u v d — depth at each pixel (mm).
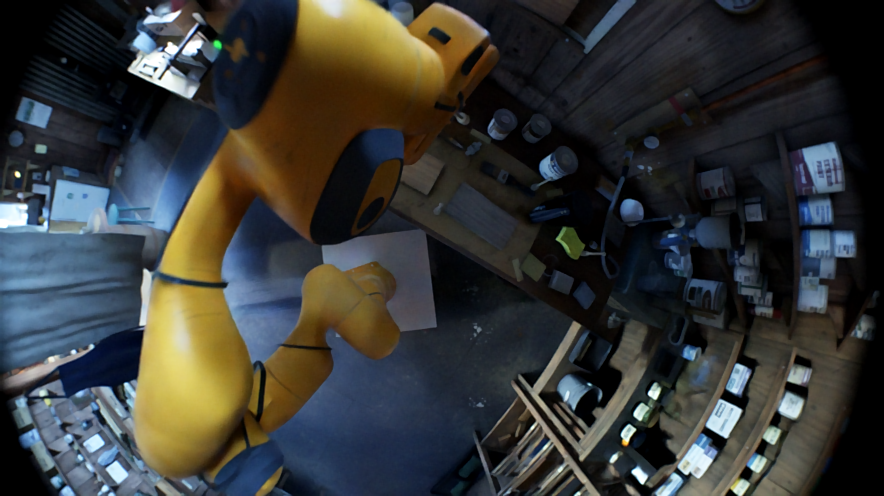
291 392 271
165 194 1266
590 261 668
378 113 103
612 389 1091
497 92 626
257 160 87
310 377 300
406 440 1517
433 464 1546
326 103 72
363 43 63
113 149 997
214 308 137
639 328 1142
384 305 475
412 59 94
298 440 1443
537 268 642
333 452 1472
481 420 1561
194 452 77
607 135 536
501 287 1532
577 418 1125
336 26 51
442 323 1507
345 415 1472
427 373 1511
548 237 652
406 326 779
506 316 1543
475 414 1554
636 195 664
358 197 124
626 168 460
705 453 304
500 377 1557
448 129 617
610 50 297
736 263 341
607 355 1292
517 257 645
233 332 147
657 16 155
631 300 666
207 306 130
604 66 345
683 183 434
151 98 1082
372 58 71
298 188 104
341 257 754
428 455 1538
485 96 623
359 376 1473
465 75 152
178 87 513
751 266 286
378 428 1496
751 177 213
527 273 641
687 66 190
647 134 386
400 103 109
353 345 393
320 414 1456
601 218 668
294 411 273
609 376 1175
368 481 1505
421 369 1506
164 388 72
